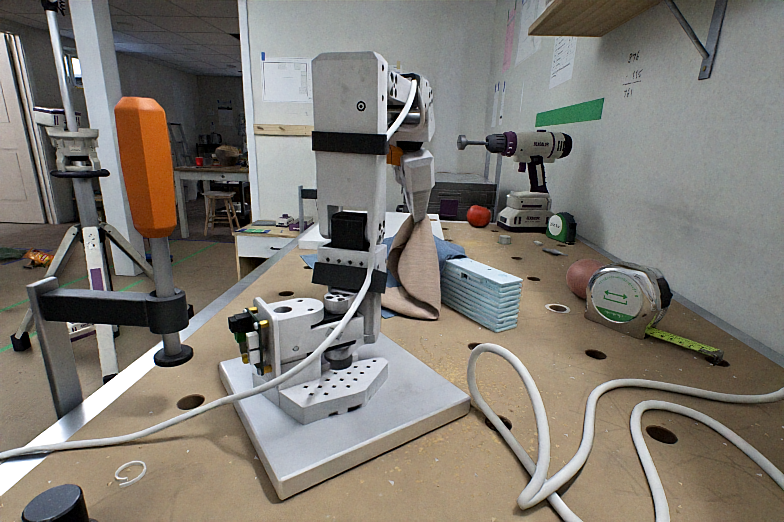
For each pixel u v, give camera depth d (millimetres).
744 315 522
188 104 7494
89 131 1808
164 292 302
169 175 280
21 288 2908
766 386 397
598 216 957
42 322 311
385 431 291
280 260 745
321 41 2669
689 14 662
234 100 7801
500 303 481
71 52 5193
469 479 275
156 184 274
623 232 838
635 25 831
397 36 2633
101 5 2770
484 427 326
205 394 355
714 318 555
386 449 293
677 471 288
